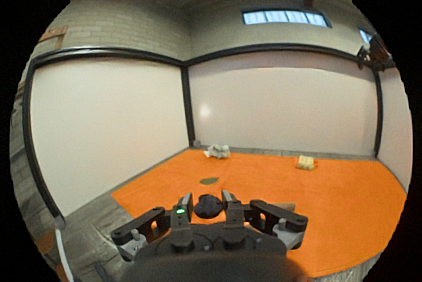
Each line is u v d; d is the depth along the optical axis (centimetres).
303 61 44.7
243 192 37.1
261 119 67.2
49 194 13.5
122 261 14.0
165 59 57.9
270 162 53.8
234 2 102.3
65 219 17.0
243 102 68.8
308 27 76.0
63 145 22.4
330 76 39.3
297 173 40.8
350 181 25.9
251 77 61.8
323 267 7.9
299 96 53.0
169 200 36.1
